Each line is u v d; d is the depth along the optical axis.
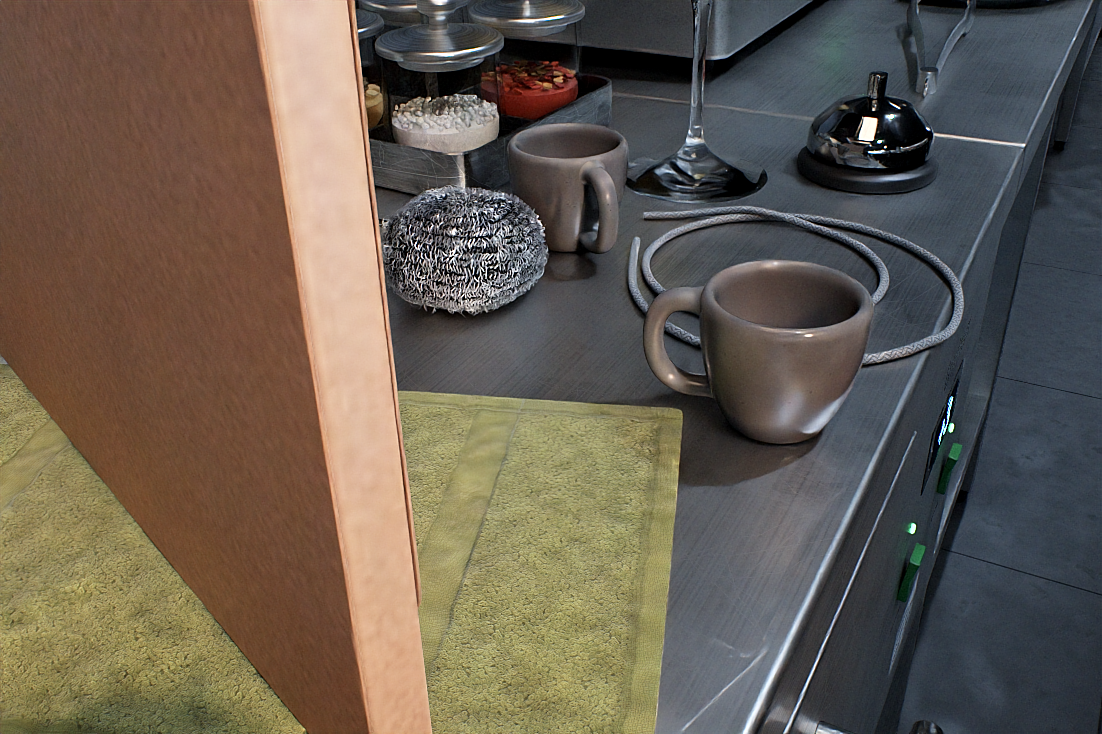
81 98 0.245
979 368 1.668
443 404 0.429
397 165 0.633
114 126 0.233
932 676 1.471
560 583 0.336
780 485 0.384
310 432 0.205
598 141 0.572
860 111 0.625
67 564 0.350
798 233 0.579
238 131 0.181
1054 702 1.427
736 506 0.374
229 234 0.201
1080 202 2.941
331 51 0.172
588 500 0.373
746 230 0.584
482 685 0.300
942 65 0.824
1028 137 0.709
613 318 0.498
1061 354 2.225
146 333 0.271
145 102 0.212
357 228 0.188
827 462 0.395
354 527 0.215
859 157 0.622
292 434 0.213
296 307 0.189
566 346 0.476
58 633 0.322
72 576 0.344
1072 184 3.059
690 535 0.361
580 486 0.380
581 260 0.555
